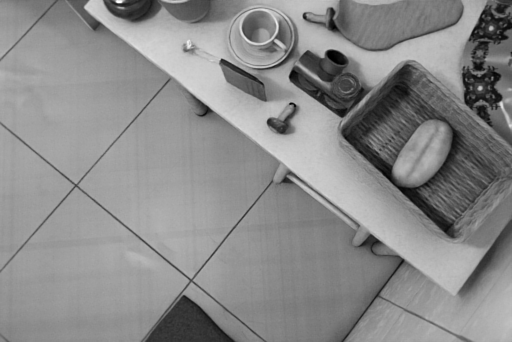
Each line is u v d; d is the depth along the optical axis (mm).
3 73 1727
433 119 915
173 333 1588
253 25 953
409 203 829
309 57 927
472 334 783
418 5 975
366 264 1640
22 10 1765
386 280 1632
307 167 931
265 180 1680
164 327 1590
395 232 914
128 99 1718
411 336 1037
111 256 1631
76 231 1643
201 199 1667
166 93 1725
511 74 929
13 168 1673
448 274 903
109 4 932
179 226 1651
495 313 763
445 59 970
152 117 1710
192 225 1652
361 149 932
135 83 1728
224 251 1640
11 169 1673
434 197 920
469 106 952
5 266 1623
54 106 1710
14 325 1592
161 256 1635
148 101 1718
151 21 973
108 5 933
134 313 1603
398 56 969
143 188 1670
